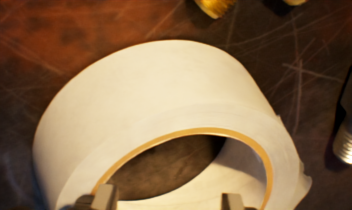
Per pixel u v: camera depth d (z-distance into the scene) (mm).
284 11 372
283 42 383
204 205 404
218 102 329
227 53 376
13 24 331
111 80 342
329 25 386
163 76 338
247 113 338
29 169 380
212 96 331
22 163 376
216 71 349
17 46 338
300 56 392
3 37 333
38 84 353
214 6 337
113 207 281
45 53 344
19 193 386
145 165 402
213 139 406
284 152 359
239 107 334
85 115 337
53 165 342
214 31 366
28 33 336
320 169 446
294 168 368
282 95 403
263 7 367
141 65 344
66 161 333
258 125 344
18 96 353
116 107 330
